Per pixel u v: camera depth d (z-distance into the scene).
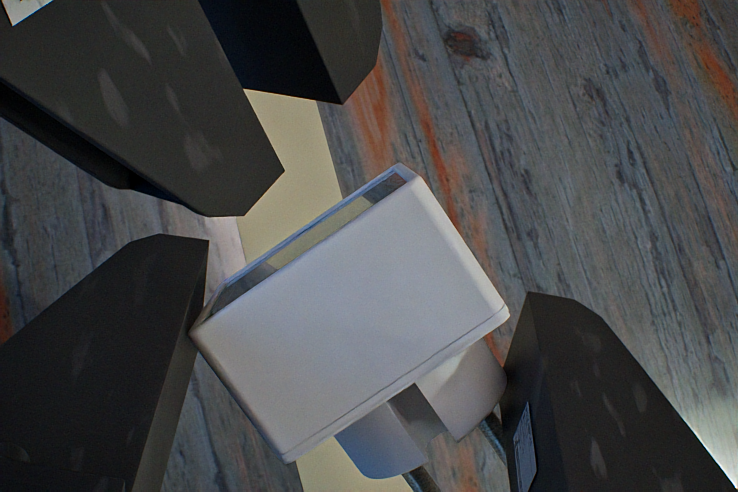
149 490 0.140
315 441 0.164
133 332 0.151
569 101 0.351
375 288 0.161
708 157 0.363
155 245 0.174
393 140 0.323
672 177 0.354
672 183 0.353
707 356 0.331
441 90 0.336
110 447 0.128
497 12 0.357
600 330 0.176
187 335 0.165
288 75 0.148
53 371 0.139
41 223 0.279
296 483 0.274
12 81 0.099
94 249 0.281
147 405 0.136
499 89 0.344
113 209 0.287
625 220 0.340
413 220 0.159
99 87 0.109
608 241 0.335
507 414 0.183
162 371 0.144
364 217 0.159
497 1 0.359
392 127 0.325
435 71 0.338
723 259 0.348
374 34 0.148
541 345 0.168
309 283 0.160
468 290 0.162
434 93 0.335
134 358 0.145
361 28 0.145
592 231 0.334
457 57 0.343
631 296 0.330
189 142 0.123
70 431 0.129
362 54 0.147
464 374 0.175
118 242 0.284
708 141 0.366
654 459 0.146
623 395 0.160
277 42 0.143
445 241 0.160
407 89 0.332
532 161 0.337
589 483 0.139
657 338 0.327
